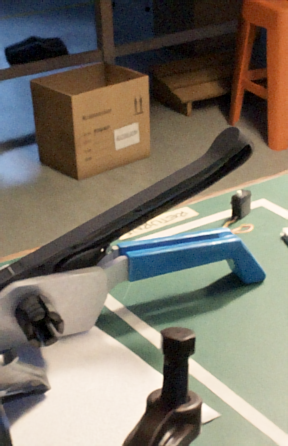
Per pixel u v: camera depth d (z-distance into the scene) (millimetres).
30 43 4372
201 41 4254
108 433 708
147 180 3047
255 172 3073
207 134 3399
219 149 840
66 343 818
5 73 3613
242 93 3467
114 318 855
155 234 1002
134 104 3104
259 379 764
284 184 1108
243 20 3285
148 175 3083
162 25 4383
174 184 828
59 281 803
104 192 2974
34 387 739
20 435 710
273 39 3133
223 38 4327
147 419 539
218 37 4307
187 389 559
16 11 5172
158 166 3148
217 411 729
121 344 811
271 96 3196
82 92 3252
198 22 4208
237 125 3470
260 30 4449
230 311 859
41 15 5075
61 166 3117
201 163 840
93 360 790
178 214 1044
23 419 726
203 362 788
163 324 843
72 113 2963
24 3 5335
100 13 3743
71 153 3042
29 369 714
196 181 833
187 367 553
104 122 3051
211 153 845
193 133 3413
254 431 706
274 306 864
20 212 2863
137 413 728
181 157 3212
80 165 3046
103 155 3092
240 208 1022
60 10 5162
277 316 848
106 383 762
